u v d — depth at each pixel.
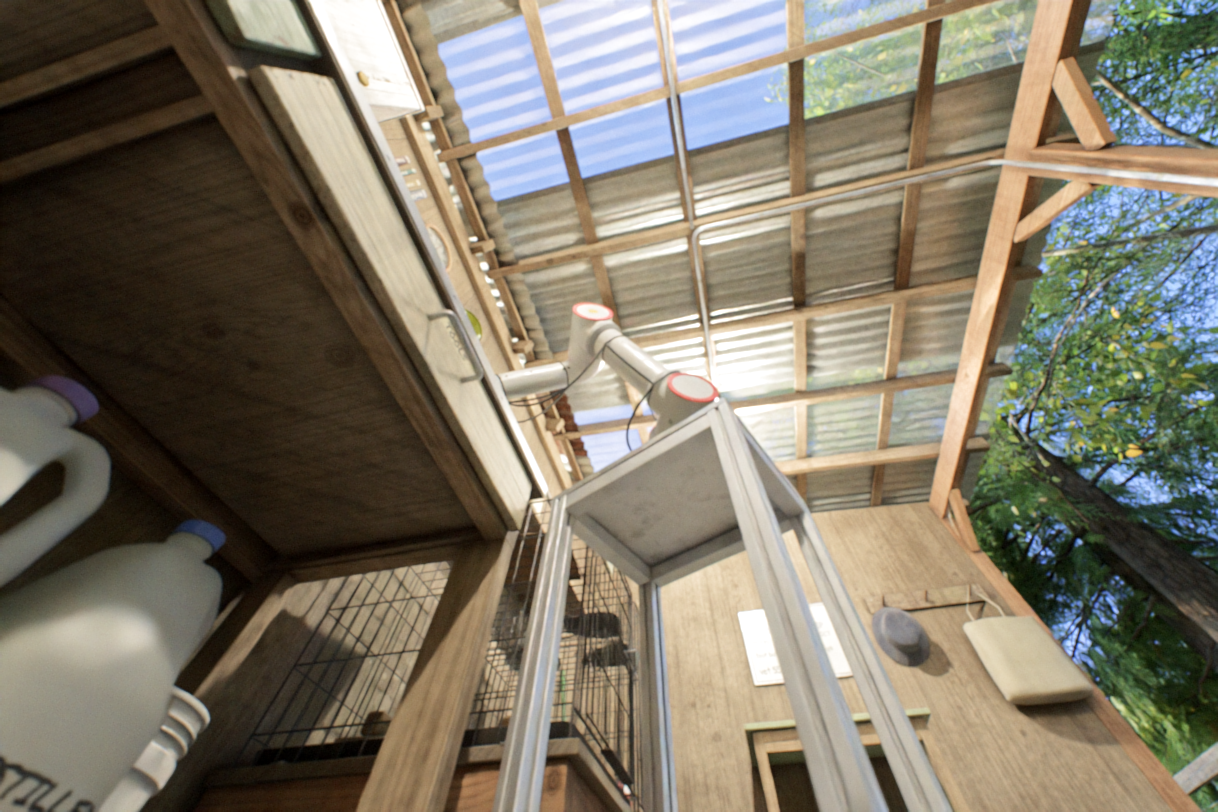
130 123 0.419
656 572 0.989
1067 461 4.675
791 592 0.447
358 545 0.798
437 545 0.769
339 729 0.951
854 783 0.319
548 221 2.128
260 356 0.581
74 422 0.350
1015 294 2.148
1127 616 4.548
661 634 0.896
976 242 2.026
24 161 0.438
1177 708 3.949
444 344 0.633
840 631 0.667
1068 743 1.753
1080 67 1.664
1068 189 1.506
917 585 2.402
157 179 0.463
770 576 0.481
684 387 0.924
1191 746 3.757
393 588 1.192
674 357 2.505
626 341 1.106
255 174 0.439
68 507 0.323
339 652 0.988
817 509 3.099
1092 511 4.181
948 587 2.338
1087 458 4.600
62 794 0.278
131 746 0.317
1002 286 1.884
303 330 0.559
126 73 0.411
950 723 1.889
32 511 0.576
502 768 0.521
